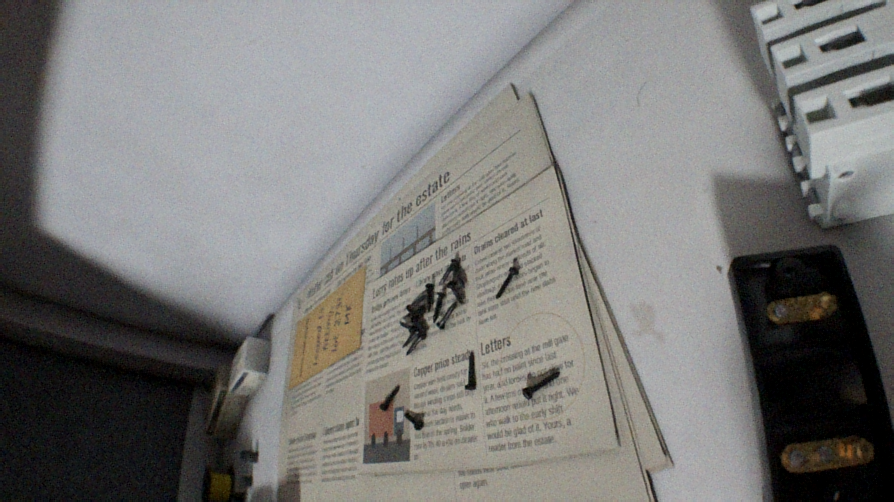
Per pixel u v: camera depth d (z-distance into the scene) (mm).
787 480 102
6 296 366
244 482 451
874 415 99
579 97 305
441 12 350
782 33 120
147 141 336
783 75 112
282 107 371
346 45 346
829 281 128
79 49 238
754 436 141
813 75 107
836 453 100
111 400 501
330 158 441
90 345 470
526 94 350
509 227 287
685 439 159
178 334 608
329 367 402
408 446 265
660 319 191
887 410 94
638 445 168
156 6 249
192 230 448
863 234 141
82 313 476
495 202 315
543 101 336
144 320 548
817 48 105
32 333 399
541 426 202
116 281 461
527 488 193
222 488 502
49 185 312
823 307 120
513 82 386
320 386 401
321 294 499
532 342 230
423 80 402
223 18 283
